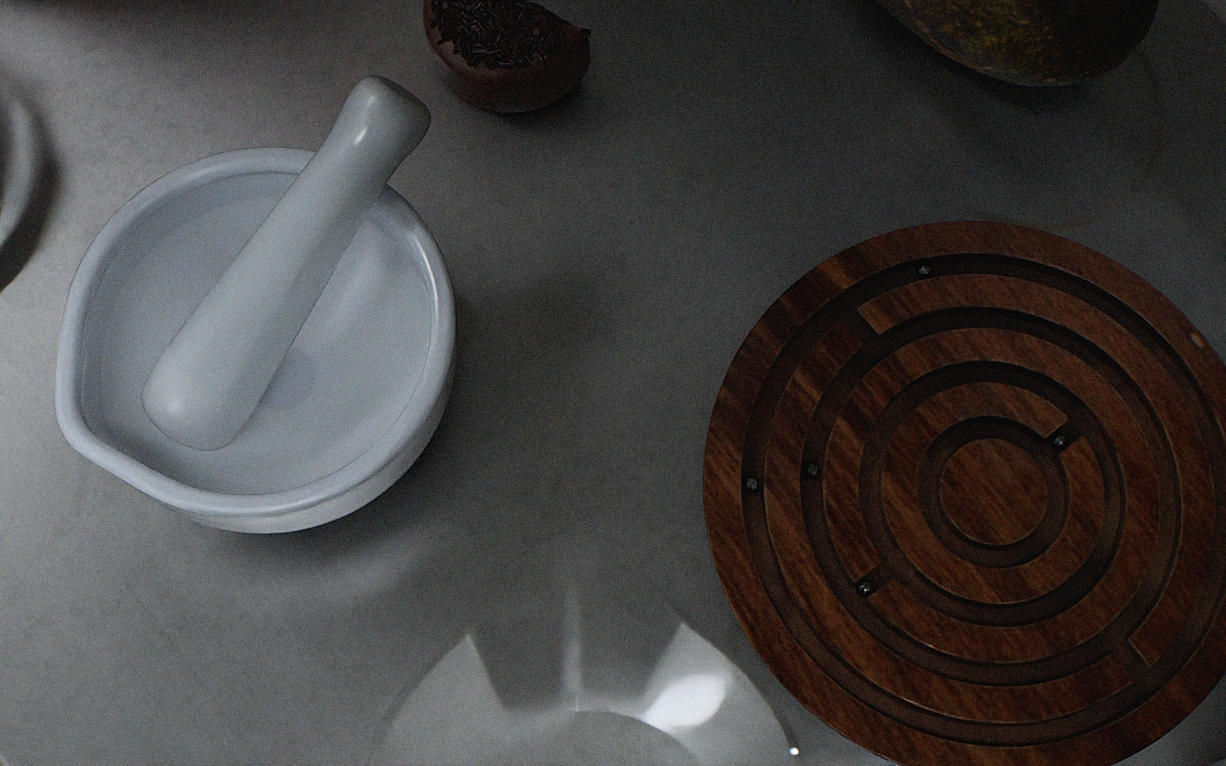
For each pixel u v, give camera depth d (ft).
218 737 1.549
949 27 1.333
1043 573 1.350
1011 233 1.393
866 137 1.478
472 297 1.549
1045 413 1.366
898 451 1.395
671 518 1.477
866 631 1.383
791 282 1.478
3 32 1.708
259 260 1.406
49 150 1.674
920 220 1.456
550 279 1.533
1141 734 1.312
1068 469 1.356
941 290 1.403
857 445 1.404
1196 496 1.324
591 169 1.538
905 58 1.478
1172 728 1.307
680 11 1.537
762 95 1.507
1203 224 1.389
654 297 1.507
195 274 1.556
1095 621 1.334
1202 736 1.337
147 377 1.500
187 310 1.563
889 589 1.382
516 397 1.526
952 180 1.453
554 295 1.530
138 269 1.527
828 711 1.382
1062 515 1.368
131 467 1.429
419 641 1.517
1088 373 1.361
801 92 1.498
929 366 1.397
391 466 1.395
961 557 1.387
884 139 1.473
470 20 1.483
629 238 1.520
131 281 1.529
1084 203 1.420
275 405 1.550
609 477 1.496
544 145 1.552
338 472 1.387
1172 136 1.405
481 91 1.514
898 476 1.392
